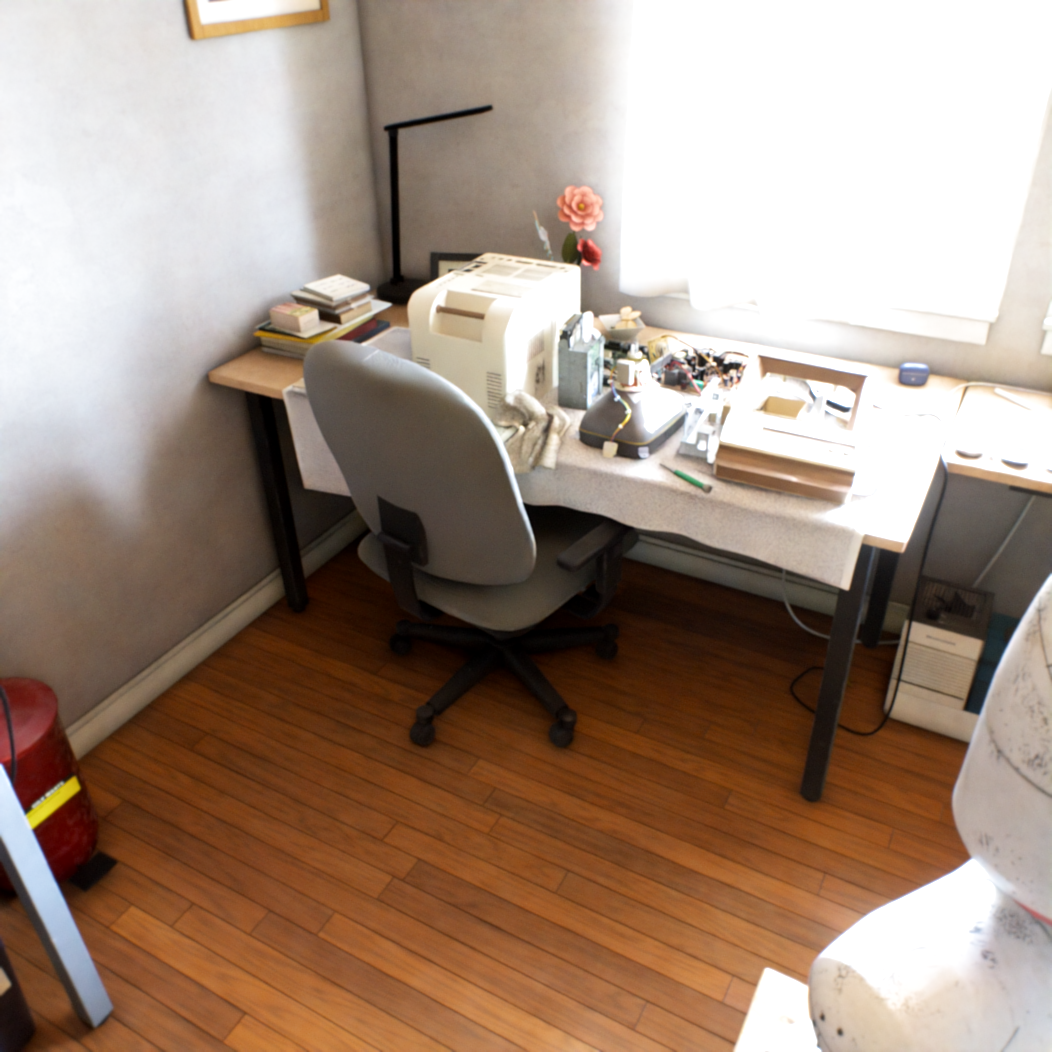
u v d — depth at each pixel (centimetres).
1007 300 202.1
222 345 231.3
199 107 208.0
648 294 232.8
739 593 270.5
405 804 208.7
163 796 212.2
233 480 246.3
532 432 187.4
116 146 192.6
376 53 246.7
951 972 51.8
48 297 187.7
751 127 205.5
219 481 241.9
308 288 234.4
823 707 191.8
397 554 194.3
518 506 173.6
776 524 169.1
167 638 239.6
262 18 215.2
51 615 207.1
